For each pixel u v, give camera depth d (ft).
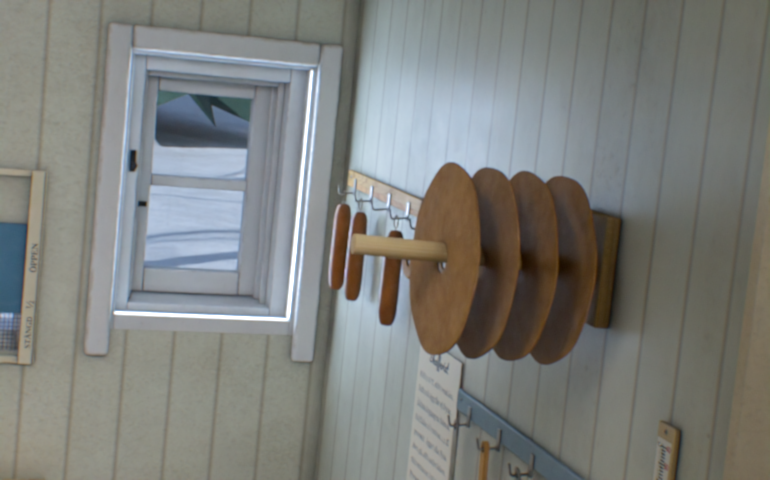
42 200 9.746
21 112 9.692
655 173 6.161
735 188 5.580
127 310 10.212
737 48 5.626
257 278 10.797
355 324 9.913
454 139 8.371
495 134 7.808
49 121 9.750
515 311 6.422
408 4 9.260
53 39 9.683
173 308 10.330
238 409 10.398
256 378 10.402
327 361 10.479
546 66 7.249
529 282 6.313
